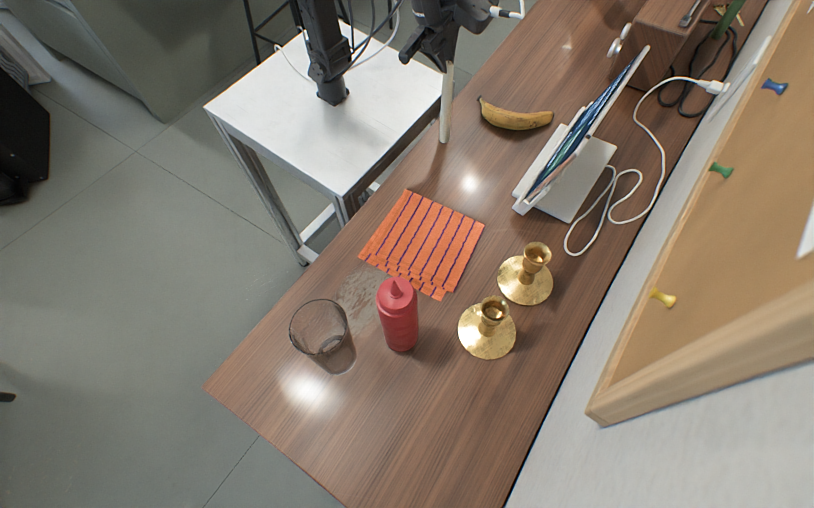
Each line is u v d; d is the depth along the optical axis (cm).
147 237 173.5
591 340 62.9
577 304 71.5
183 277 165.2
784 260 20.3
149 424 141.6
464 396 64.9
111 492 133.4
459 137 89.0
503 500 58.9
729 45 99.4
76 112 204.1
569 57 99.3
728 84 76.3
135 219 177.5
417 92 101.6
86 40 174.6
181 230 174.9
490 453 61.4
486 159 86.2
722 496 17.9
